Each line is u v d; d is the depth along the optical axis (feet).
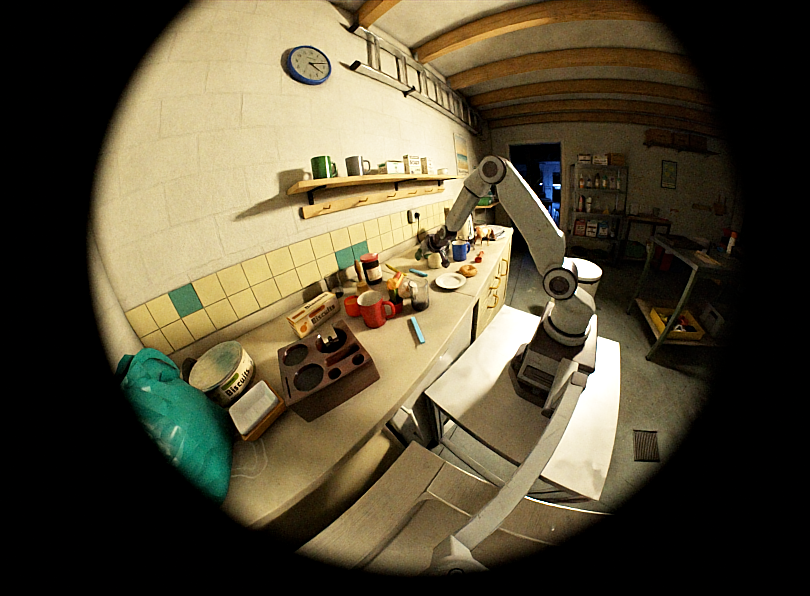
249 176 1.435
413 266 3.015
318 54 1.566
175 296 0.781
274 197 1.733
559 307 0.986
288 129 1.686
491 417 1.018
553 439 0.302
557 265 0.971
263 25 0.813
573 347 0.870
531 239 1.098
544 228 1.006
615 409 0.598
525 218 1.094
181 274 0.868
